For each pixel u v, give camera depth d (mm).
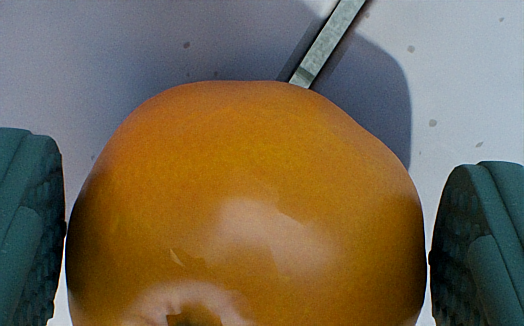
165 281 117
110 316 124
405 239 127
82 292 126
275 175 116
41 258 123
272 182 116
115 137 127
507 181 122
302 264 116
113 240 119
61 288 185
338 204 119
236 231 114
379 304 123
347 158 123
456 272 127
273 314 116
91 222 122
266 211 115
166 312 120
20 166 115
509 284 104
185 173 117
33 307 118
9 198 108
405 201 129
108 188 121
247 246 114
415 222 130
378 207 123
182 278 116
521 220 115
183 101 126
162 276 117
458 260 125
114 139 127
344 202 119
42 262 124
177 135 120
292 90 130
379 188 124
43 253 123
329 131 125
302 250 115
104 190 121
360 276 119
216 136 119
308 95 131
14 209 107
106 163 124
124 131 126
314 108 127
